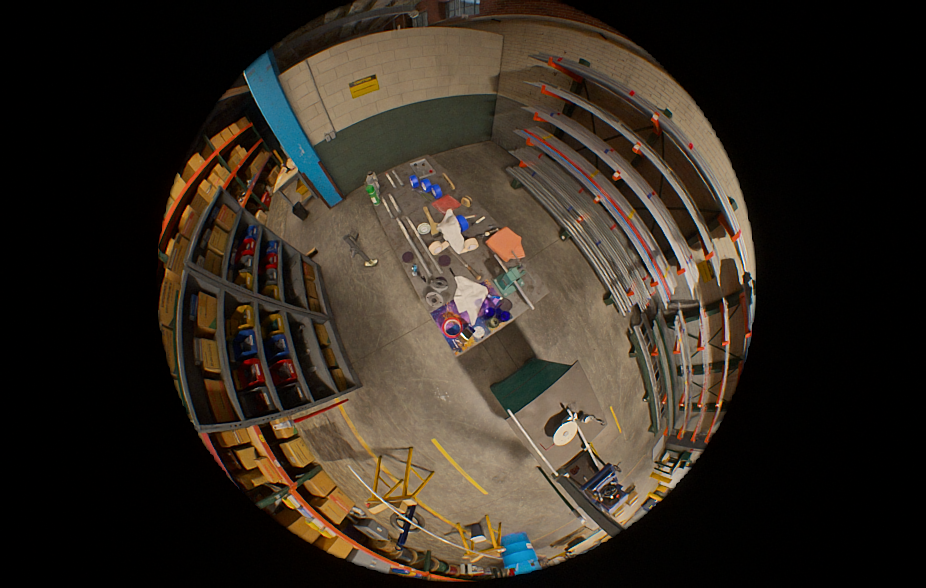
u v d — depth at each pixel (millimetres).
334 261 2126
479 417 1532
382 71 966
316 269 1960
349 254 2156
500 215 2339
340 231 2291
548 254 2147
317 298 1810
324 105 992
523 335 1824
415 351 1775
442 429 1482
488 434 1454
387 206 1284
